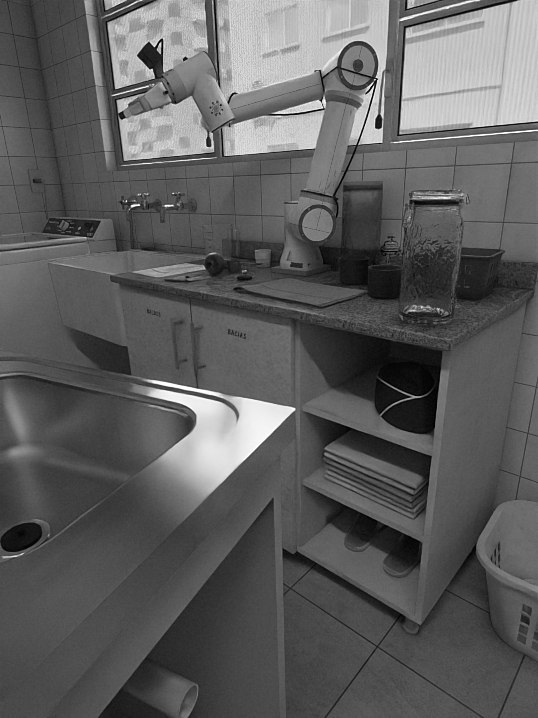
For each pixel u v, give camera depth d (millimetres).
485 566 1190
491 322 1062
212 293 1344
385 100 1481
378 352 1561
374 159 1496
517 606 1179
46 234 2550
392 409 1160
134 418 672
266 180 1807
